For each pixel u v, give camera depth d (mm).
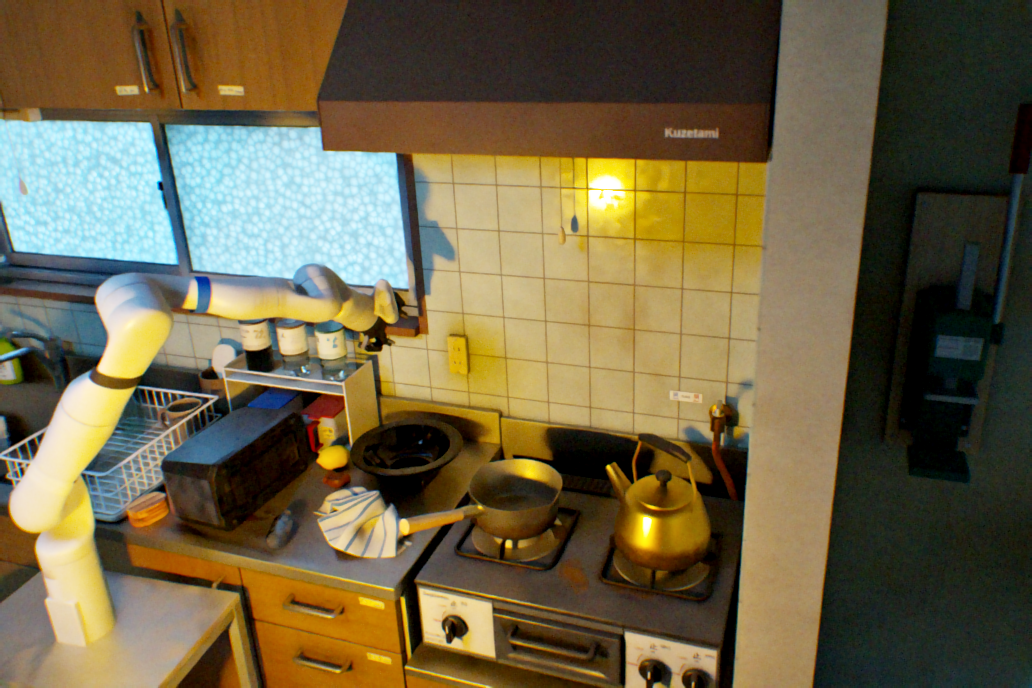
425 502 1785
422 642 1653
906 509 1742
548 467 1690
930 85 1446
